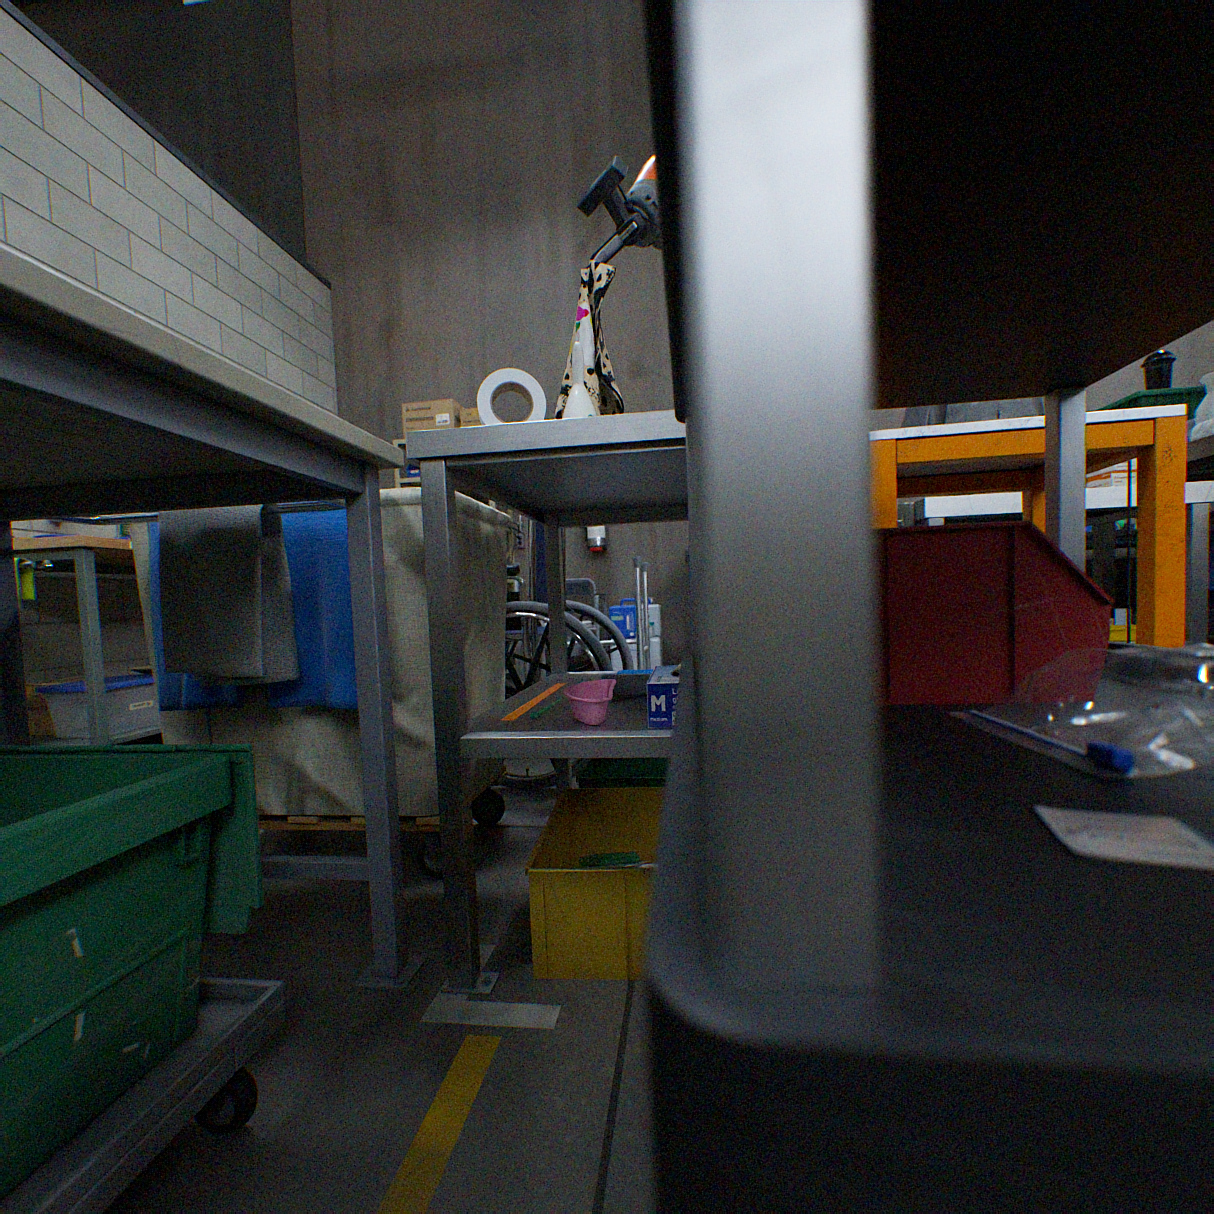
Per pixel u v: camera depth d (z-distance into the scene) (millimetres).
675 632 4716
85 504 1022
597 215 4612
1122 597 4280
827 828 97
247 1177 651
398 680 1265
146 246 3236
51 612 2695
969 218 348
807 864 98
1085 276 420
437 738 931
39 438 762
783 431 94
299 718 1304
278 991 740
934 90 258
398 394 4905
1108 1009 91
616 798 1364
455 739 928
